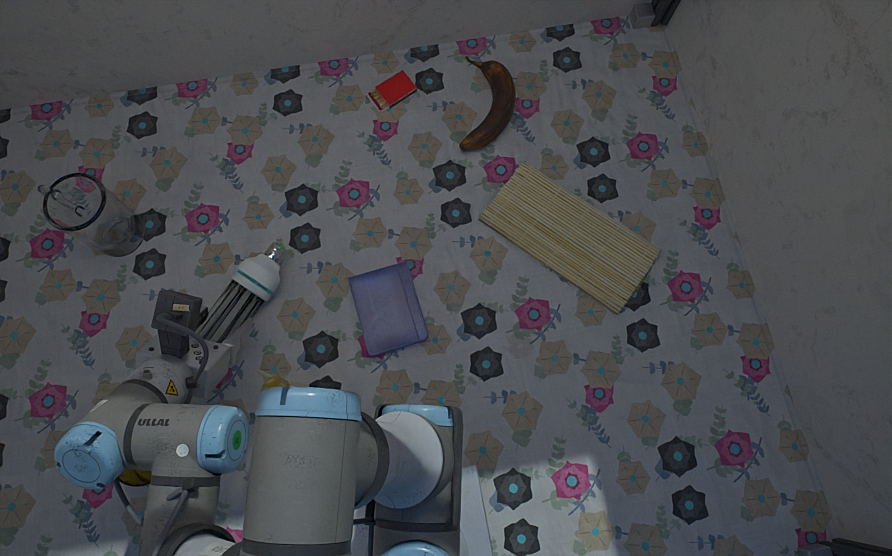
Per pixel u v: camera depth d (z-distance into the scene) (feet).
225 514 2.624
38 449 2.690
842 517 2.575
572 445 2.716
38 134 3.113
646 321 2.875
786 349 2.764
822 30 2.231
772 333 2.850
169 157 3.085
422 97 3.194
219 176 3.059
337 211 3.013
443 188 3.052
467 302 2.892
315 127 3.139
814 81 2.313
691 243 2.984
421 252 2.958
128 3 2.634
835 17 2.160
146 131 3.124
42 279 2.903
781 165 2.585
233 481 2.661
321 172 3.070
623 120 3.167
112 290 2.892
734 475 2.687
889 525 2.313
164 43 2.905
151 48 2.921
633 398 2.776
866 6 2.022
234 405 2.750
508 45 3.286
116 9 2.654
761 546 2.609
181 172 3.063
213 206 3.014
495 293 2.905
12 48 2.760
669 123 3.165
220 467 1.861
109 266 2.924
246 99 3.180
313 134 3.128
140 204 3.013
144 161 3.078
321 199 3.030
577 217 2.985
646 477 2.682
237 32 2.924
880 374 2.231
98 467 1.854
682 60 3.240
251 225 2.988
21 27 2.653
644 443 2.721
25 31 2.679
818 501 2.661
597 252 2.942
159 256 2.940
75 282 2.901
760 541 2.614
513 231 2.956
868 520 2.422
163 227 2.981
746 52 2.691
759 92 2.648
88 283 2.900
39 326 2.841
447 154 3.104
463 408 2.756
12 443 2.696
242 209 3.011
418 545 1.934
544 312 2.882
